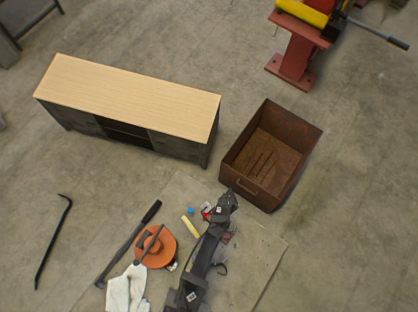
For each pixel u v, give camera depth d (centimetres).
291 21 193.6
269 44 277.2
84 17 283.8
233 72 265.3
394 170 235.6
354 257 211.6
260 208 219.3
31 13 284.0
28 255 207.3
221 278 139.7
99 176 228.6
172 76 262.4
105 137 228.3
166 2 292.8
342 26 180.1
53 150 235.3
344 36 282.6
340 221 220.4
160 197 152.7
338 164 236.4
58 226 212.0
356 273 207.8
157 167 232.2
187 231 147.0
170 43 275.1
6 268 204.0
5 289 199.4
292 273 206.9
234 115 250.0
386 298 202.6
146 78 201.5
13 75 259.1
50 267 204.8
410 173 235.0
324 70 268.2
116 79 200.7
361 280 206.3
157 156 235.4
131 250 143.2
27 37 273.9
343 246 214.1
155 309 134.5
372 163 237.3
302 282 205.0
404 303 201.7
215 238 112.3
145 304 134.2
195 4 292.7
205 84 260.2
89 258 207.5
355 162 237.3
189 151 206.3
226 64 268.2
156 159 234.5
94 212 218.8
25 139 238.1
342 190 228.9
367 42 280.6
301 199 225.7
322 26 184.6
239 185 192.6
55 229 213.9
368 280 206.4
